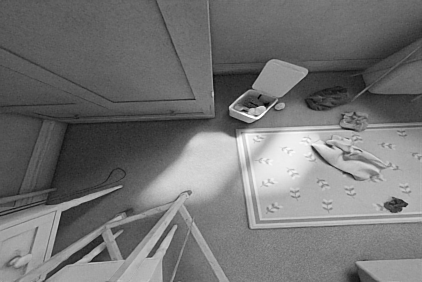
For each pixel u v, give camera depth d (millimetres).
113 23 254
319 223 785
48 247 459
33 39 281
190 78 440
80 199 590
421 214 796
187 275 717
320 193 836
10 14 232
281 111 1023
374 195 830
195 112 869
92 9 229
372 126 975
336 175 869
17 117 759
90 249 755
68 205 536
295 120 999
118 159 914
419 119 996
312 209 808
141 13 238
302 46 873
